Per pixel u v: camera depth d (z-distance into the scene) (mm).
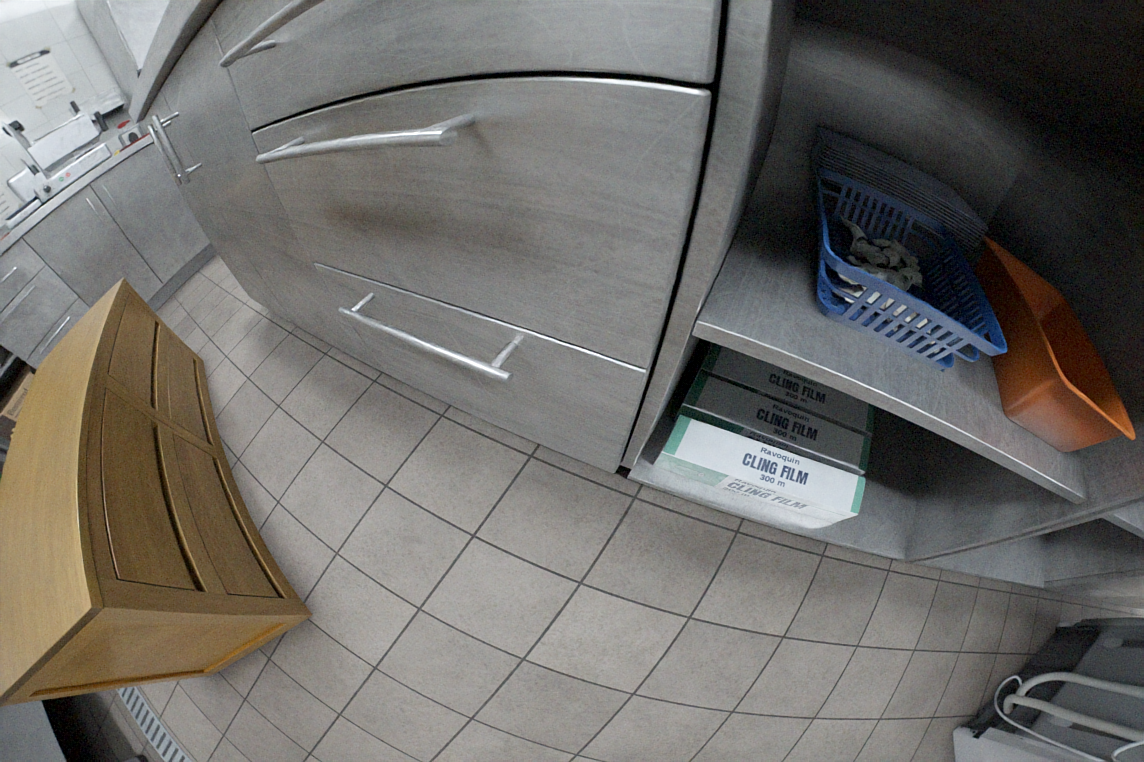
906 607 432
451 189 226
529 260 259
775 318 258
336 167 243
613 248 219
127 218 684
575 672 446
